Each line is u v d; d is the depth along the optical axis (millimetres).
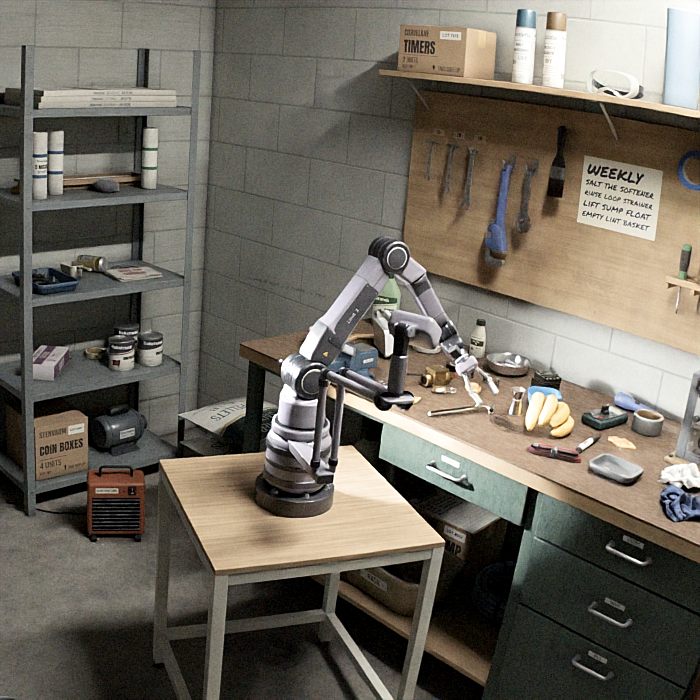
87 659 2727
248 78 3836
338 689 2622
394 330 1668
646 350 2526
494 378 2776
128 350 3746
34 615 2938
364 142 3356
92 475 3436
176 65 3905
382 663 2749
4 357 3796
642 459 2196
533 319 2860
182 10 3843
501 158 2844
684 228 2343
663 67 2320
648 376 2530
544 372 2647
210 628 2031
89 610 2988
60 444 3650
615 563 1972
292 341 3058
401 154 3219
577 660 2081
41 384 3571
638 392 2566
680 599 1822
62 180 3446
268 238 3890
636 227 2477
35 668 2664
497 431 2366
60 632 2856
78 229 3843
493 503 2267
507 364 2838
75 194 3471
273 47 3677
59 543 3403
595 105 2541
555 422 2317
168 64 3880
